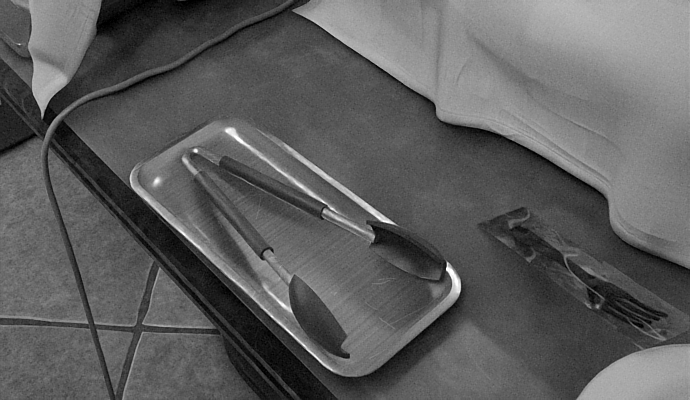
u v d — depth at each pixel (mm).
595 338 647
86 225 1769
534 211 742
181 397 1461
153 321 1580
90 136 862
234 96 889
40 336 1576
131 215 782
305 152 819
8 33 1005
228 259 728
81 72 941
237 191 788
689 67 638
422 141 817
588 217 733
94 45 976
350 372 624
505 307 673
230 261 726
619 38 673
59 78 888
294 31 964
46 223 1782
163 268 763
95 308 1613
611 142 702
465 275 699
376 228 710
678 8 675
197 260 734
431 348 652
